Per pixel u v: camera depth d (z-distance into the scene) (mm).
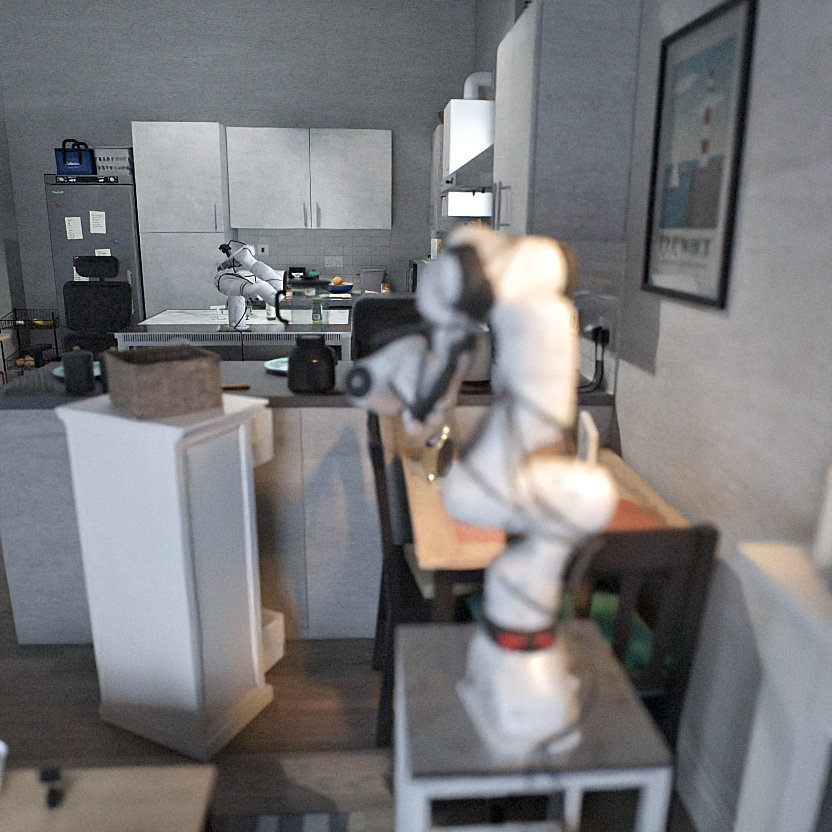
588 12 2115
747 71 1519
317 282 2296
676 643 1434
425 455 2012
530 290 977
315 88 5386
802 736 1092
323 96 5405
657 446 2063
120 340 3981
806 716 1082
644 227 2143
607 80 2170
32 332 5696
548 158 2218
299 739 2065
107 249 4986
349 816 1793
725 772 1657
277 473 2399
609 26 2129
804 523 1359
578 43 2136
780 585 1037
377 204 5326
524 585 1048
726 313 1657
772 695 1167
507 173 2553
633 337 2244
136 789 1319
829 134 1268
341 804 1831
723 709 1671
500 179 2687
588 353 2670
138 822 1244
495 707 1051
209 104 5358
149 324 4290
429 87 5445
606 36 2136
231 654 2054
